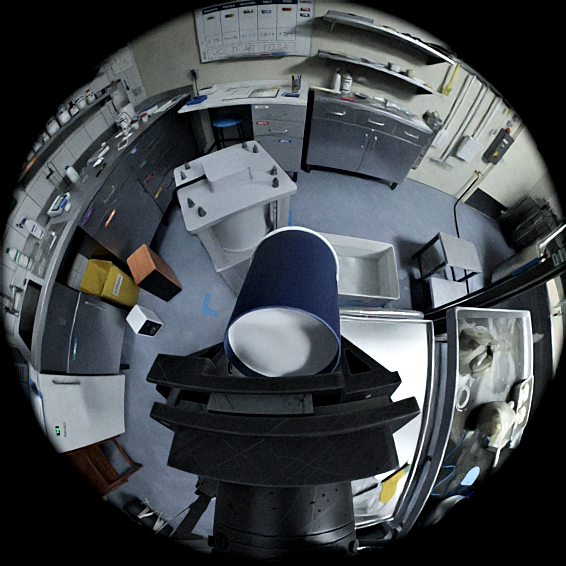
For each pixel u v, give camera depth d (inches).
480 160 49.36
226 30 22.99
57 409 13.61
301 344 3.83
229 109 57.81
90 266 40.33
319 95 40.95
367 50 27.65
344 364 3.80
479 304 23.59
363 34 21.71
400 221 67.05
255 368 4.30
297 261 4.56
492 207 67.79
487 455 10.10
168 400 2.44
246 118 62.55
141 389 42.41
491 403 12.99
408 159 54.97
